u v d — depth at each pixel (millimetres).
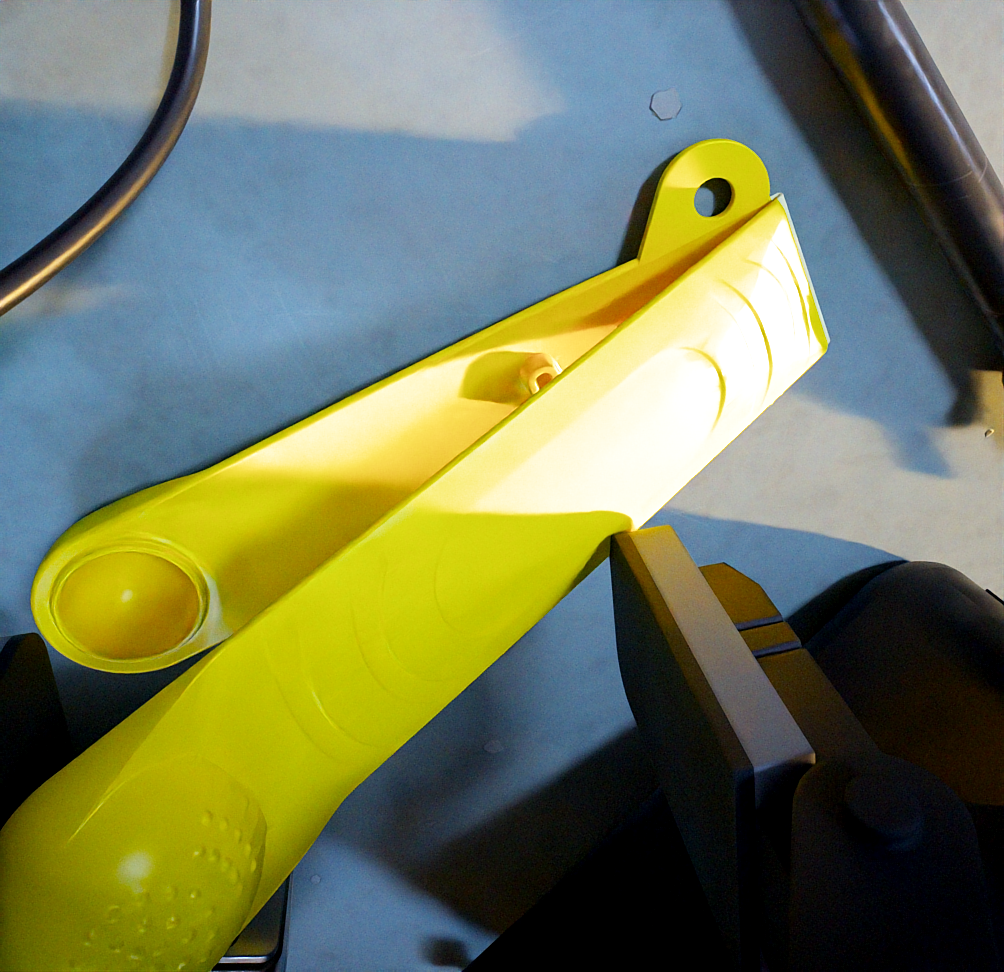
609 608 136
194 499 109
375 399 110
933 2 106
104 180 103
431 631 87
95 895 66
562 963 118
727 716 70
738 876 67
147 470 118
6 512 118
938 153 102
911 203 116
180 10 91
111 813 70
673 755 83
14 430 113
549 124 106
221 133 102
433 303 113
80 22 96
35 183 102
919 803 58
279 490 113
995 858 60
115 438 115
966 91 111
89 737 134
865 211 116
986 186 105
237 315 111
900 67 98
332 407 109
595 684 142
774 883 63
